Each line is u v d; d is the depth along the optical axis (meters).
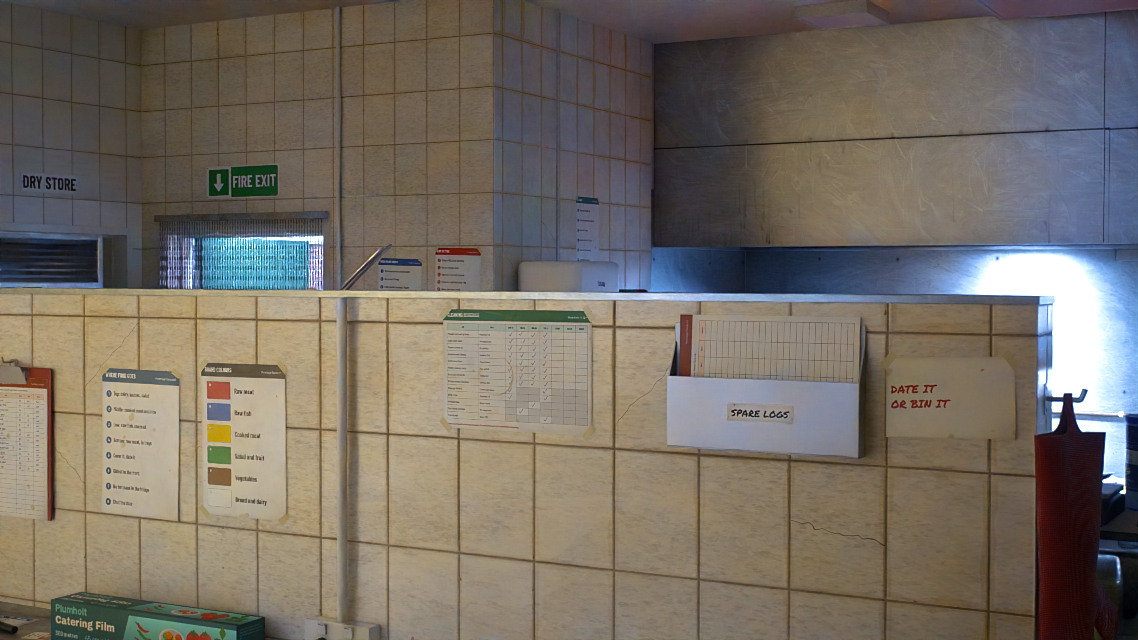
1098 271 7.002
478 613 2.564
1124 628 4.070
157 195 6.433
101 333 2.993
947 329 2.156
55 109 6.044
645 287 6.785
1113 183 5.860
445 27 5.682
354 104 5.903
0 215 5.808
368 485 2.674
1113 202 5.862
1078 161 5.926
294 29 6.042
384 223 5.844
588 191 6.275
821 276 7.671
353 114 5.906
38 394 3.070
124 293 2.956
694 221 6.751
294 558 2.761
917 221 6.249
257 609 2.810
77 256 5.065
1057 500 2.084
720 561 2.339
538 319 2.490
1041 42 5.981
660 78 6.813
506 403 2.525
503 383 2.527
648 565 2.402
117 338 2.971
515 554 2.525
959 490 2.152
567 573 2.476
